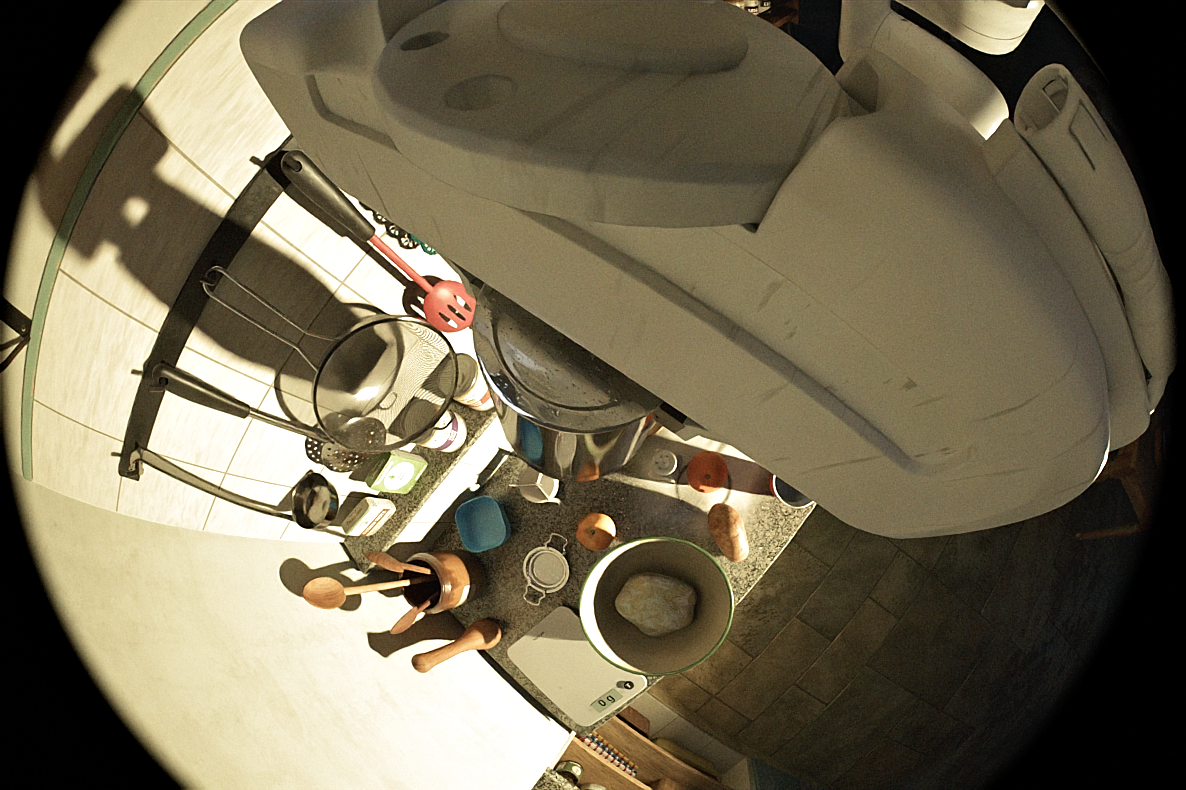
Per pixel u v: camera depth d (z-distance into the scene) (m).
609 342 0.075
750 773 0.736
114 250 0.125
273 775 0.107
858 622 1.039
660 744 0.908
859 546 1.164
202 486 0.266
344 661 0.352
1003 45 0.067
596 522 0.598
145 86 0.079
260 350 0.310
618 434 0.110
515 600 0.622
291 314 0.323
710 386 0.064
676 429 0.123
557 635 0.565
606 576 0.558
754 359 0.050
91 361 0.129
